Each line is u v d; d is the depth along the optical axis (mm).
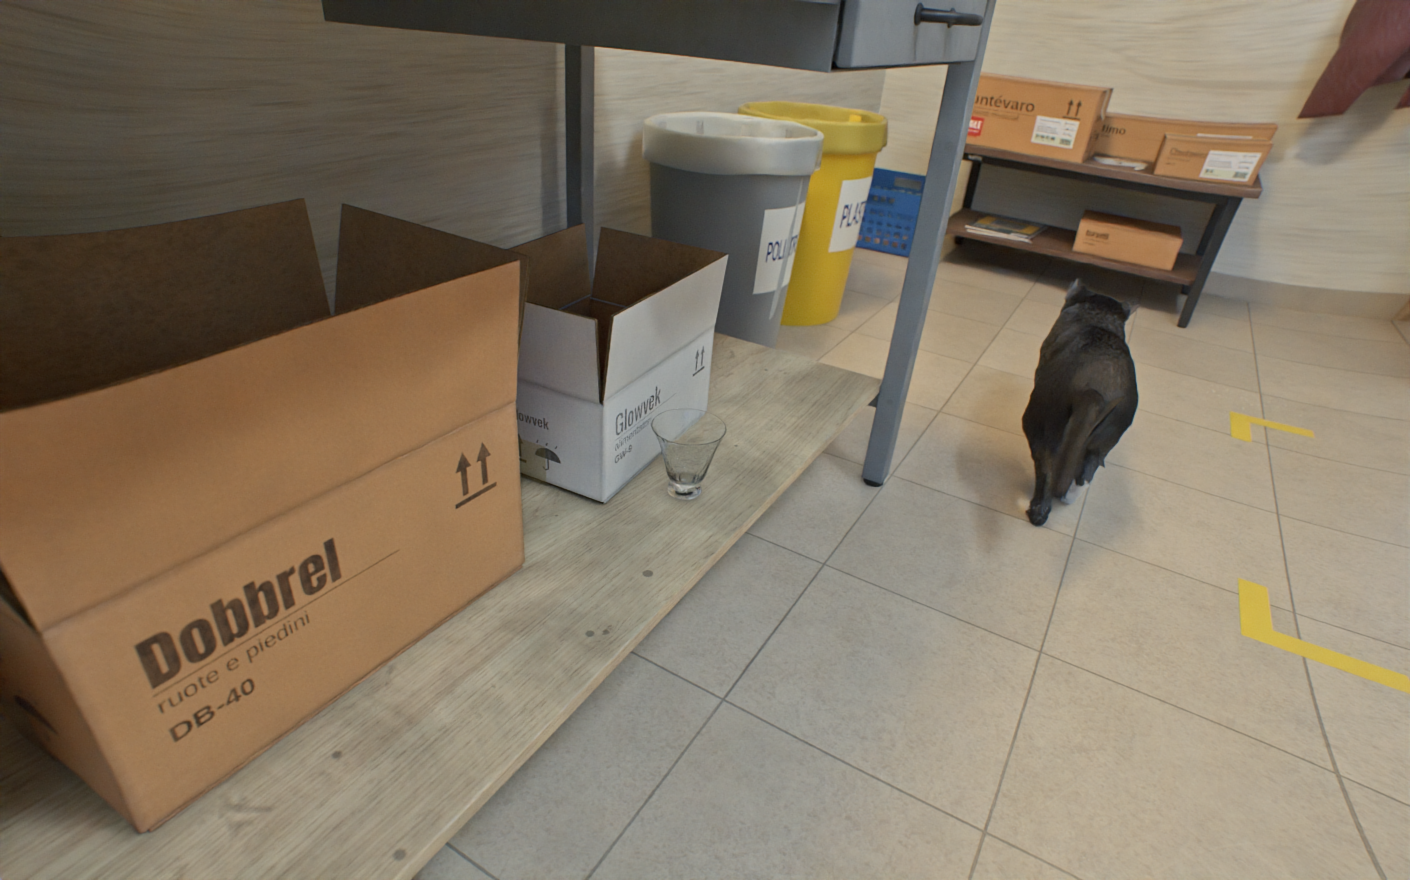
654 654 1026
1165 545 1321
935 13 752
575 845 790
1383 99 2312
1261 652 1104
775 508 1340
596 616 795
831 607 1130
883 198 3122
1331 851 856
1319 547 1347
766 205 1569
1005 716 973
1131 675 1047
